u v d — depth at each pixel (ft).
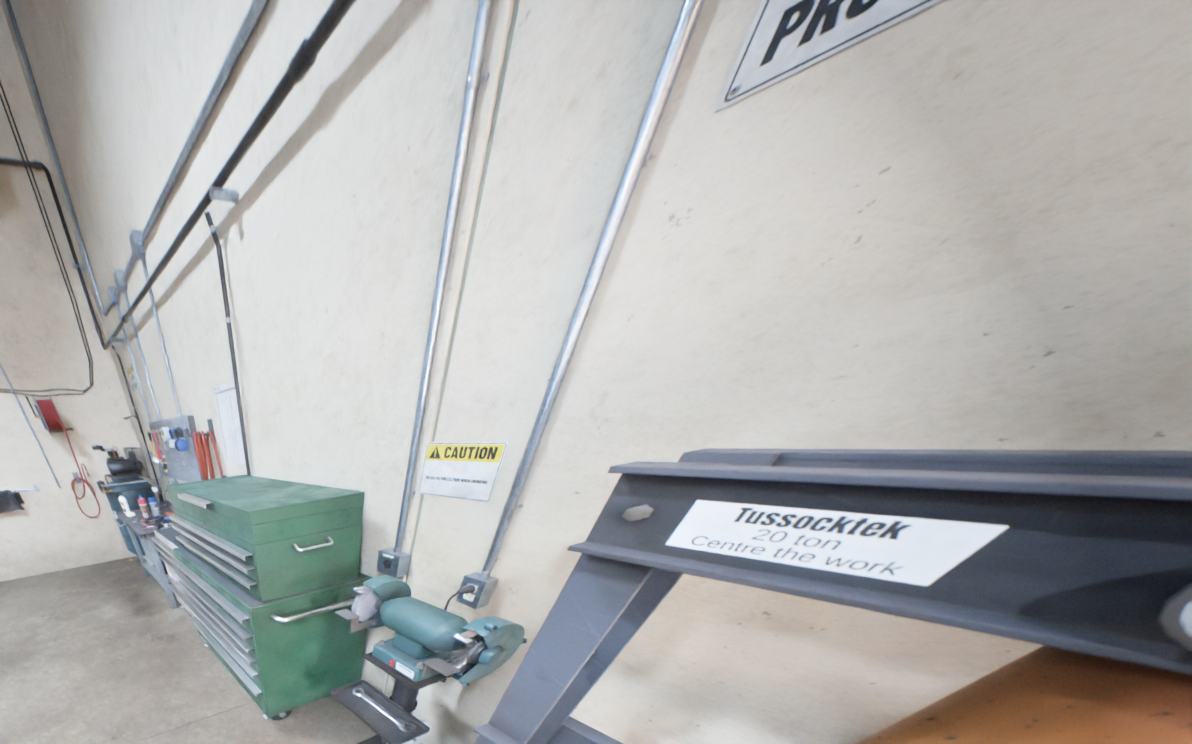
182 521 5.942
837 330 1.606
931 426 1.521
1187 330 1.139
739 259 1.734
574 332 2.277
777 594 2.061
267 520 3.889
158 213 5.848
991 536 0.854
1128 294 1.179
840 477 0.988
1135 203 1.129
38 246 9.928
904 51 1.297
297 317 4.286
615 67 1.804
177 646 9.065
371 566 5.031
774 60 1.483
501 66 2.133
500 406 2.859
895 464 1.183
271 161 3.706
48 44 6.726
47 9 6.234
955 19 1.220
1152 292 1.154
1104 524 0.800
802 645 2.061
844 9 1.345
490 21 2.086
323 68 2.934
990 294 1.338
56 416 11.273
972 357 1.405
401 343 3.334
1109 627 0.837
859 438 1.665
